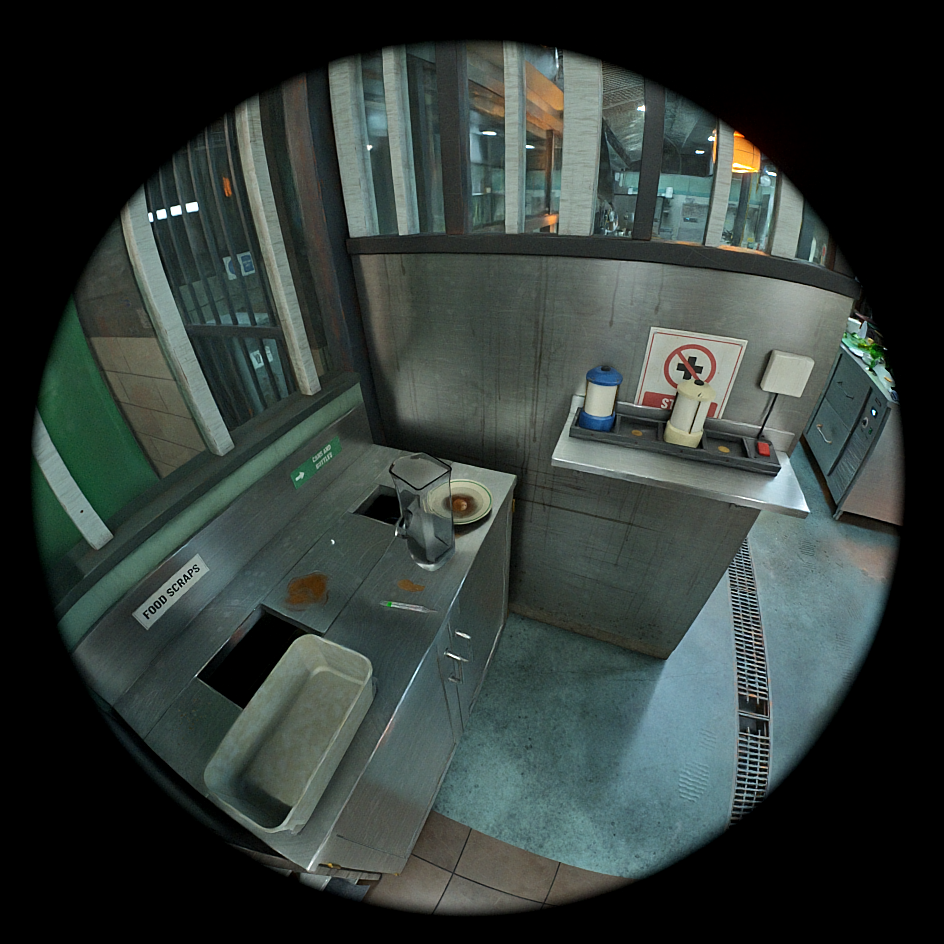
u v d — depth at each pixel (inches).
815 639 58.84
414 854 40.70
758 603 66.24
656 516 43.75
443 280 37.25
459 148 29.80
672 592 49.70
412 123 45.16
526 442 44.86
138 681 25.30
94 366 25.65
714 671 57.11
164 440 76.34
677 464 32.19
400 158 31.93
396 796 29.47
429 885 37.64
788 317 27.29
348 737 21.95
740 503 28.90
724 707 52.44
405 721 26.93
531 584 60.52
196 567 29.68
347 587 32.50
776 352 28.53
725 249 26.39
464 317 38.75
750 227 304.99
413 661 27.15
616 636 60.66
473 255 34.69
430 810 44.89
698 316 30.28
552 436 42.99
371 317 43.01
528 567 58.31
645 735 50.72
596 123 25.15
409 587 32.26
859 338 85.89
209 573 31.03
